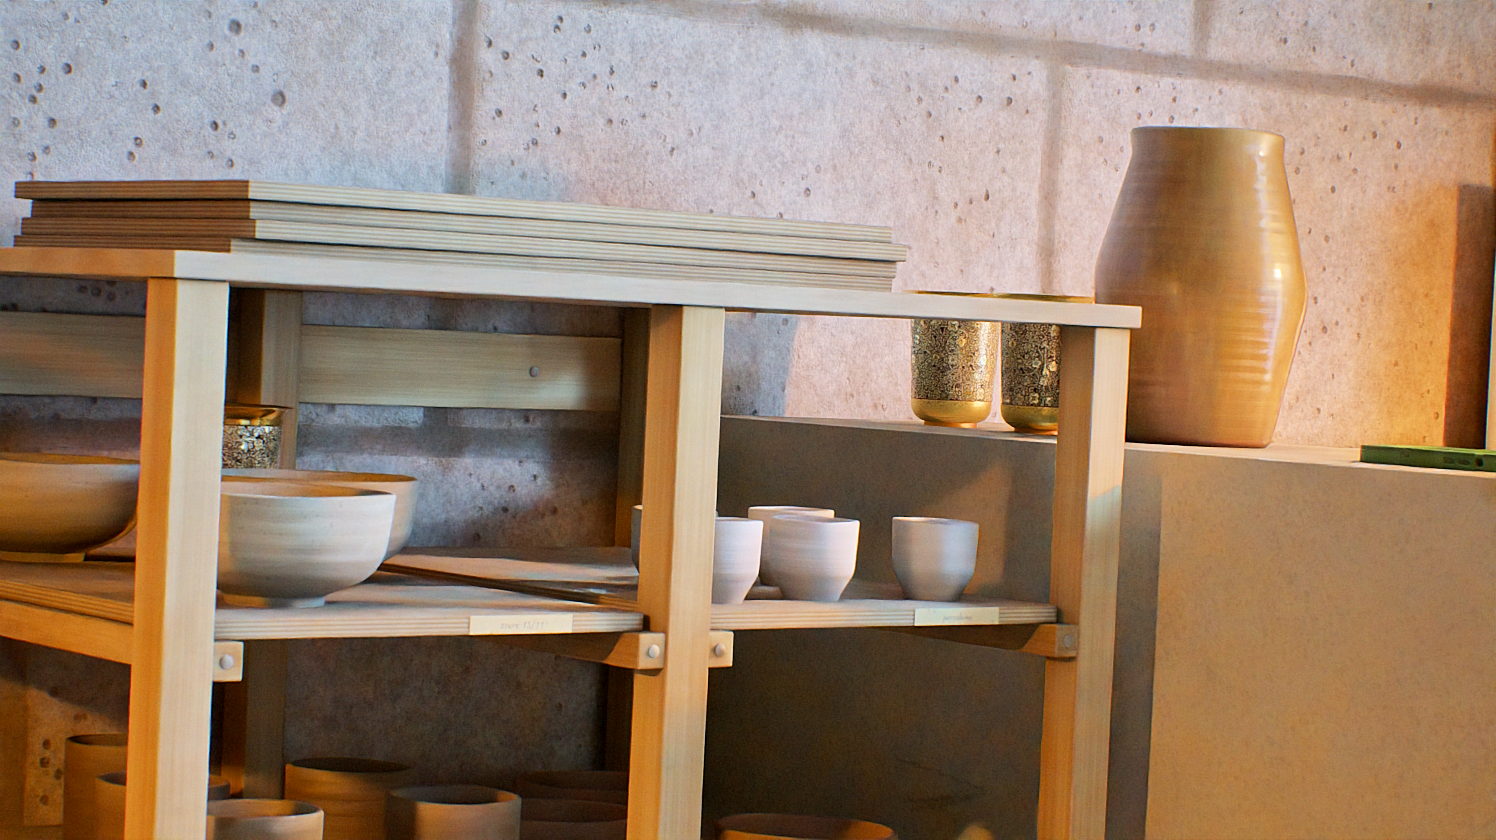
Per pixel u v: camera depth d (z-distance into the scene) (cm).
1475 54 343.3
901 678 263.6
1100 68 311.5
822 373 293.2
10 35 245.4
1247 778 235.0
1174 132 257.8
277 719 256.4
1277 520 233.3
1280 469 233.2
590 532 279.0
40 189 228.7
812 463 272.6
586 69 276.3
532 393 273.1
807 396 292.4
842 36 292.7
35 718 249.8
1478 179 344.5
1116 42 312.7
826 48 291.6
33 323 246.2
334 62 262.0
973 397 280.4
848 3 293.1
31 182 229.7
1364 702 226.9
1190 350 255.9
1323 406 332.0
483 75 270.6
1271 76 325.5
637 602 223.4
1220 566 237.4
